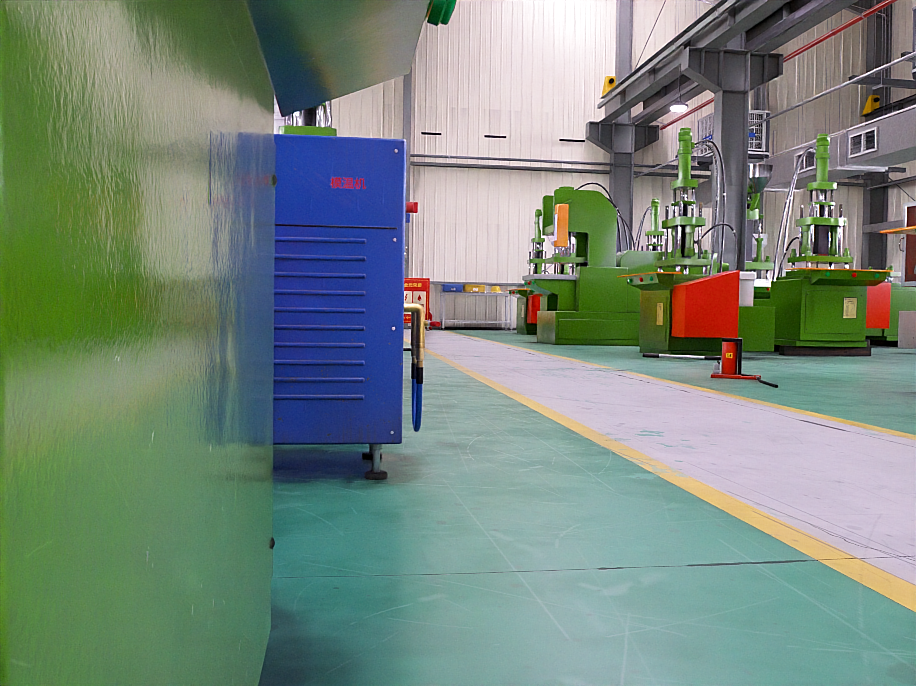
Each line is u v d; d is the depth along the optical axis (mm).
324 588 1189
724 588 1213
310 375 1895
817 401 3895
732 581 1245
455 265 16854
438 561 1328
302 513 1622
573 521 1596
